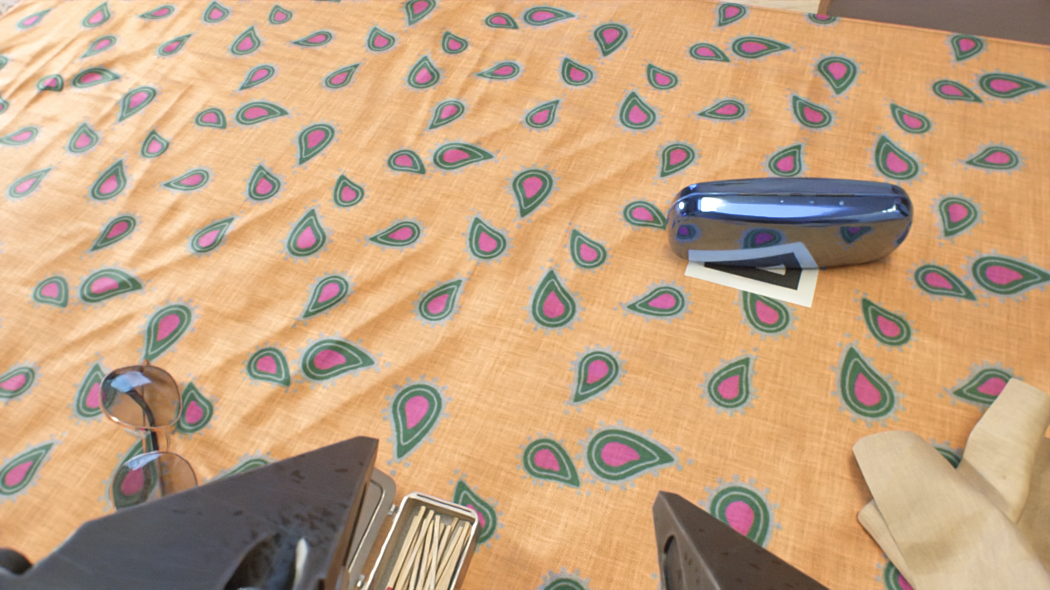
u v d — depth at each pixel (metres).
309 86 0.665
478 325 0.487
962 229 0.497
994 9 1.378
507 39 0.680
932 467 0.365
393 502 0.417
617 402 0.443
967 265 0.479
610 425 0.434
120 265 0.551
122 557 0.082
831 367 0.443
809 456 0.411
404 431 0.444
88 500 0.436
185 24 0.750
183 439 0.455
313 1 0.753
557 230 0.531
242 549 0.089
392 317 0.497
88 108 0.677
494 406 0.449
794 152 0.557
